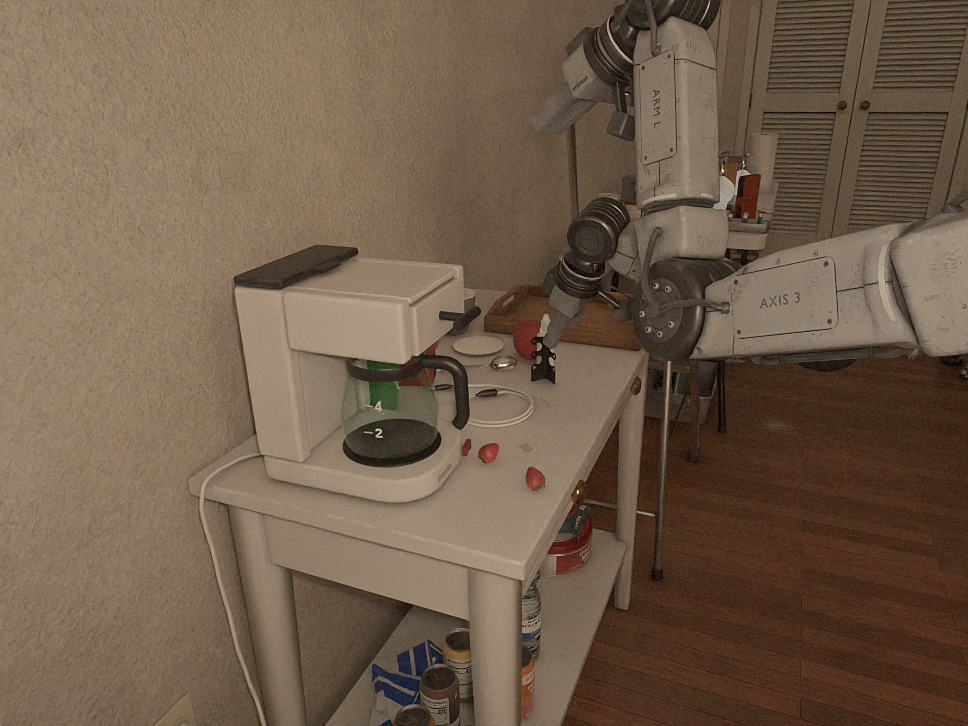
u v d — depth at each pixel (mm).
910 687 1507
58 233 705
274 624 974
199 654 977
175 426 881
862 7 4091
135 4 750
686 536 2006
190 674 965
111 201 755
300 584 1182
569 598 1489
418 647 1353
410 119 1312
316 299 751
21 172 663
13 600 713
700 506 2141
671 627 1681
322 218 1103
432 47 1352
